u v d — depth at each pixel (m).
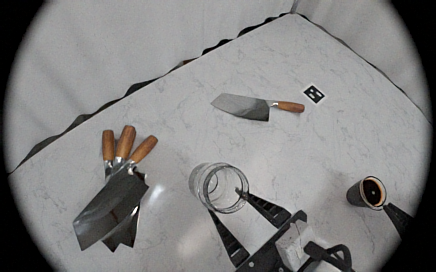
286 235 0.170
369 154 0.593
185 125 0.586
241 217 0.475
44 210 0.430
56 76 0.418
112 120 0.572
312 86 0.712
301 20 0.936
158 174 0.508
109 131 0.518
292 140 0.593
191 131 0.578
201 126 0.589
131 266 0.400
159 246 0.427
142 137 0.555
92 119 0.568
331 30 0.892
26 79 0.366
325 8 0.857
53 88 0.447
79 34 0.387
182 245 0.433
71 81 0.453
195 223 0.459
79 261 0.388
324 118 0.645
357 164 0.572
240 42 0.796
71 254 0.392
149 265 0.405
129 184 0.455
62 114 0.508
